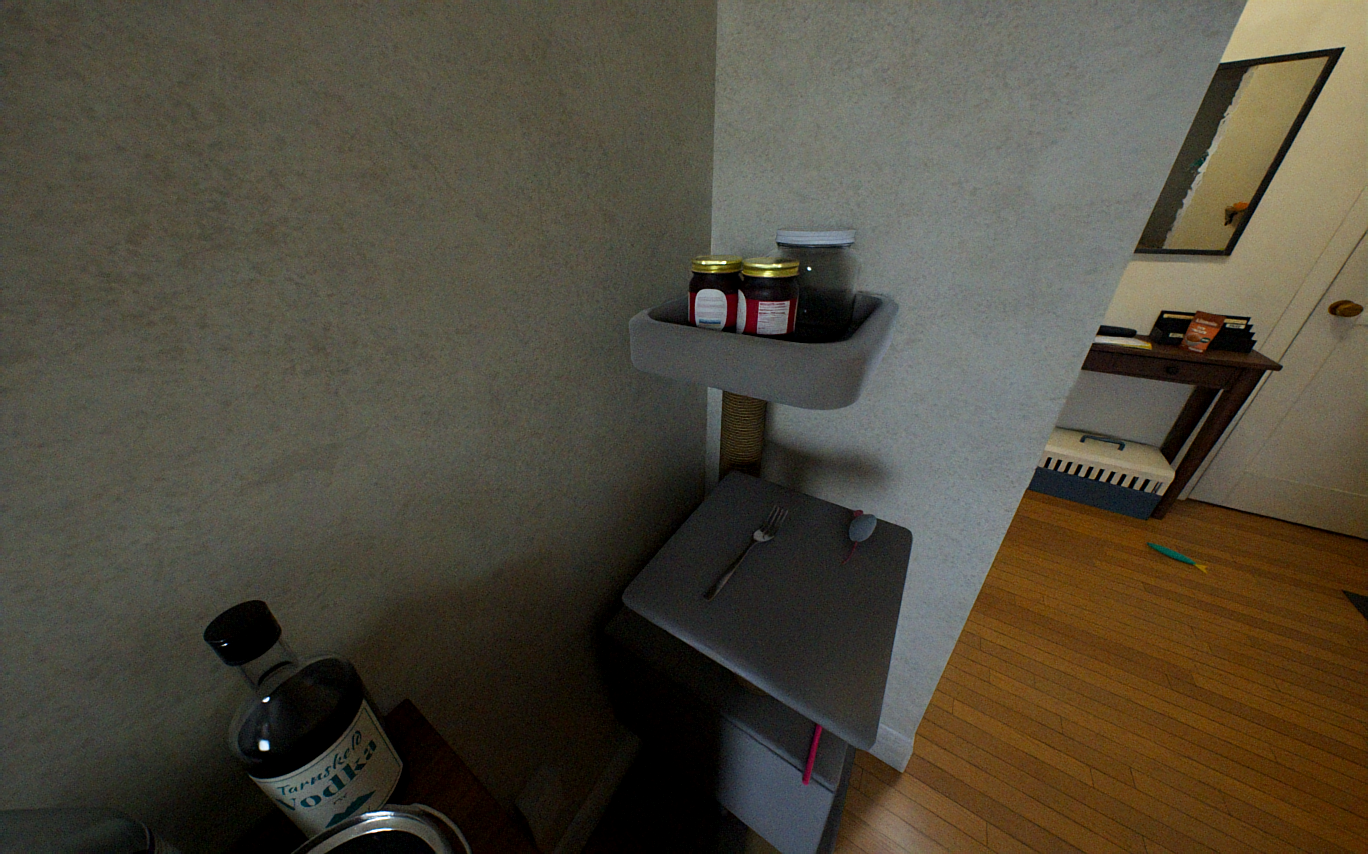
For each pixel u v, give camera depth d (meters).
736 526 0.623
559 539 0.685
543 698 0.752
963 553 0.823
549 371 0.582
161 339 0.284
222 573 0.339
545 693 0.753
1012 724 1.232
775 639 0.462
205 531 0.325
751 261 0.548
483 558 0.562
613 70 0.553
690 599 0.511
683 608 0.500
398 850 0.296
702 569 0.552
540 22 0.454
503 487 0.562
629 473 0.817
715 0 0.698
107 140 0.249
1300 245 1.625
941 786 1.108
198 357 0.300
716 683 0.674
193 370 0.300
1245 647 1.418
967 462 0.756
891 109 0.630
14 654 0.264
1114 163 0.528
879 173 0.668
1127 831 1.021
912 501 0.841
